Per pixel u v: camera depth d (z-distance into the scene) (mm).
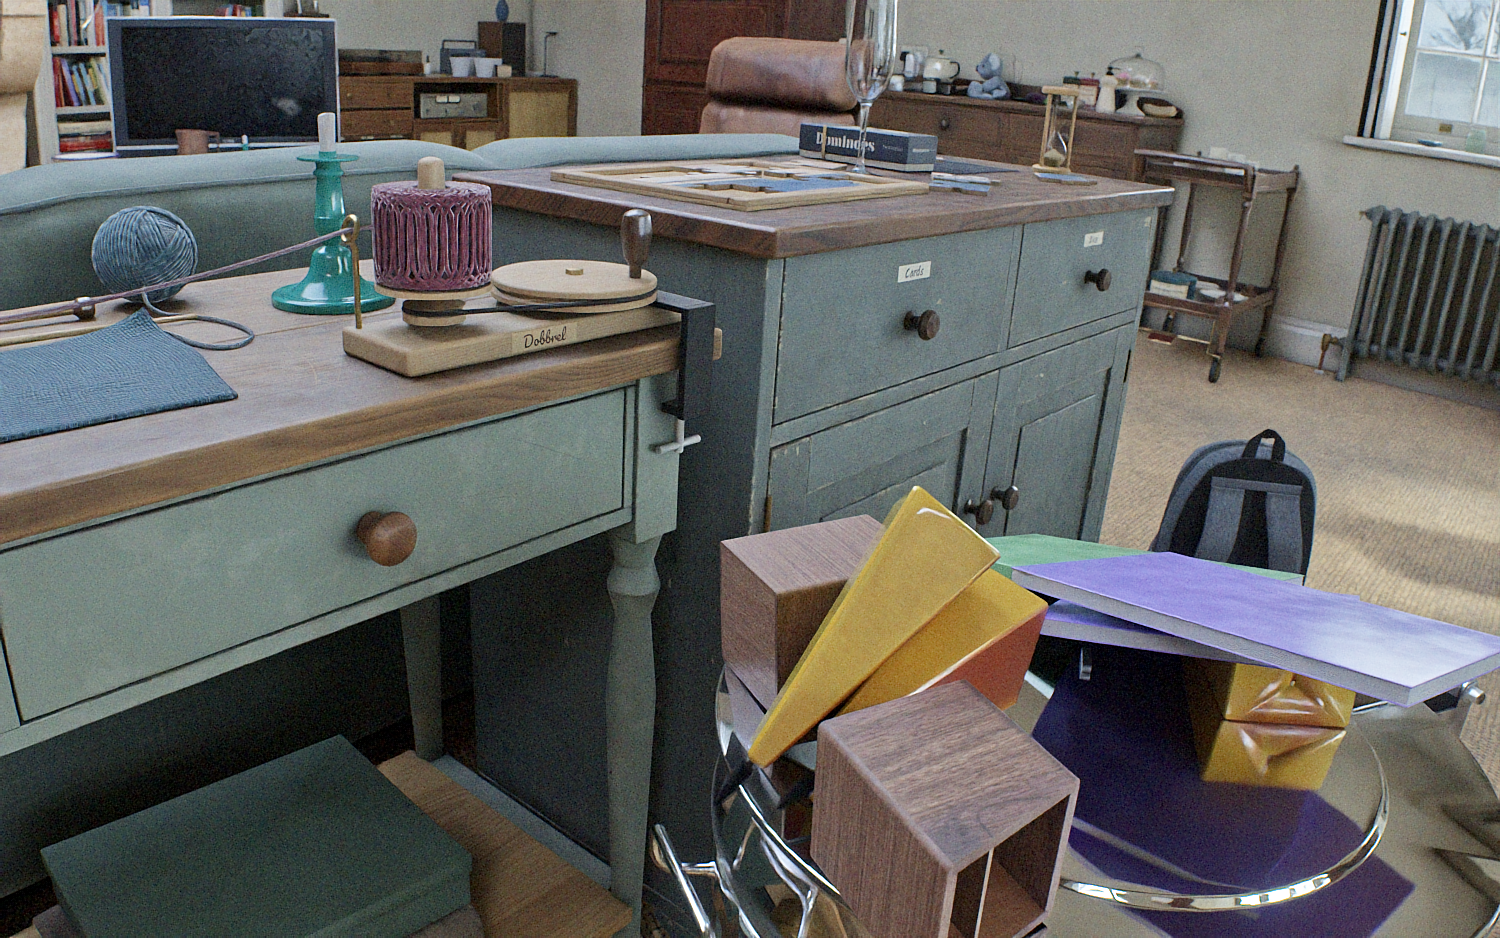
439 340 731
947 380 1212
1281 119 4095
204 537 617
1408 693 453
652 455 896
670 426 904
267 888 886
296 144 4501
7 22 3644
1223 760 591
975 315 1219
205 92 4275
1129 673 676
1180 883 497
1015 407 1370
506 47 6213
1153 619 557
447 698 1466
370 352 733
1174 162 3861
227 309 866
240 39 4262
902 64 5105
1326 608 597
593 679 1202
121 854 903
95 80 4547
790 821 534
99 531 567
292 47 4362
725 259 938
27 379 658
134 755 1118
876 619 516
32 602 547
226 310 863
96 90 4559
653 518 919
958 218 1099
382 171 1174
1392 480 2985
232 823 957
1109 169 4124
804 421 1018
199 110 4289
